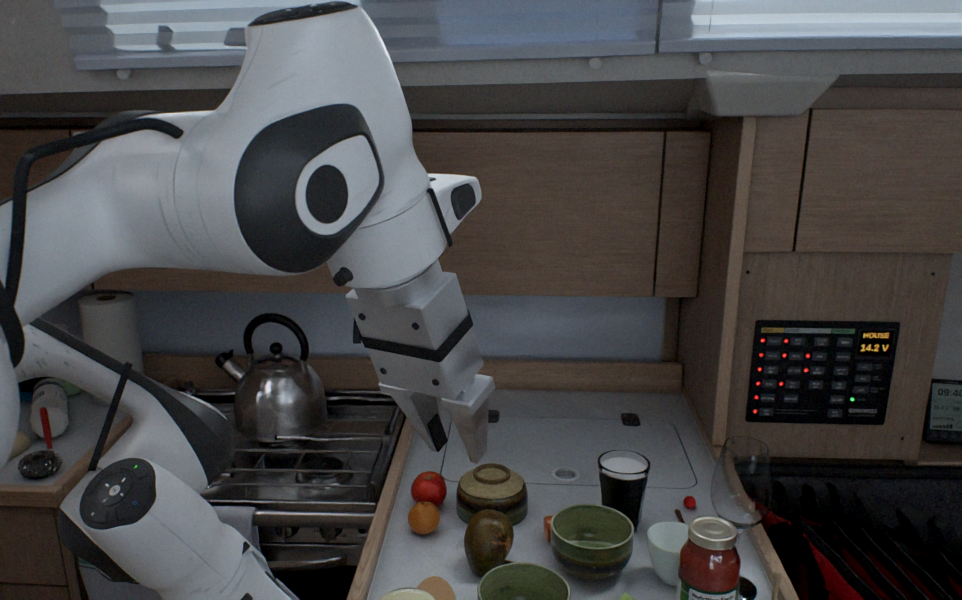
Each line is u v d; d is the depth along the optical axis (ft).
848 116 4.616
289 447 5.664
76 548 2.484
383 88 1.686
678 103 5.126
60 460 5.089
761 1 3.971
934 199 4.728
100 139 1.451
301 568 4.921
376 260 1.821
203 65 4.357
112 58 4.374
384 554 4.235
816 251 4.855
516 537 4.376
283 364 5.550
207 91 4.983
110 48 4.367
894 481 5.146
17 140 5.642
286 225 1.473
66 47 4.457
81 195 1.575
